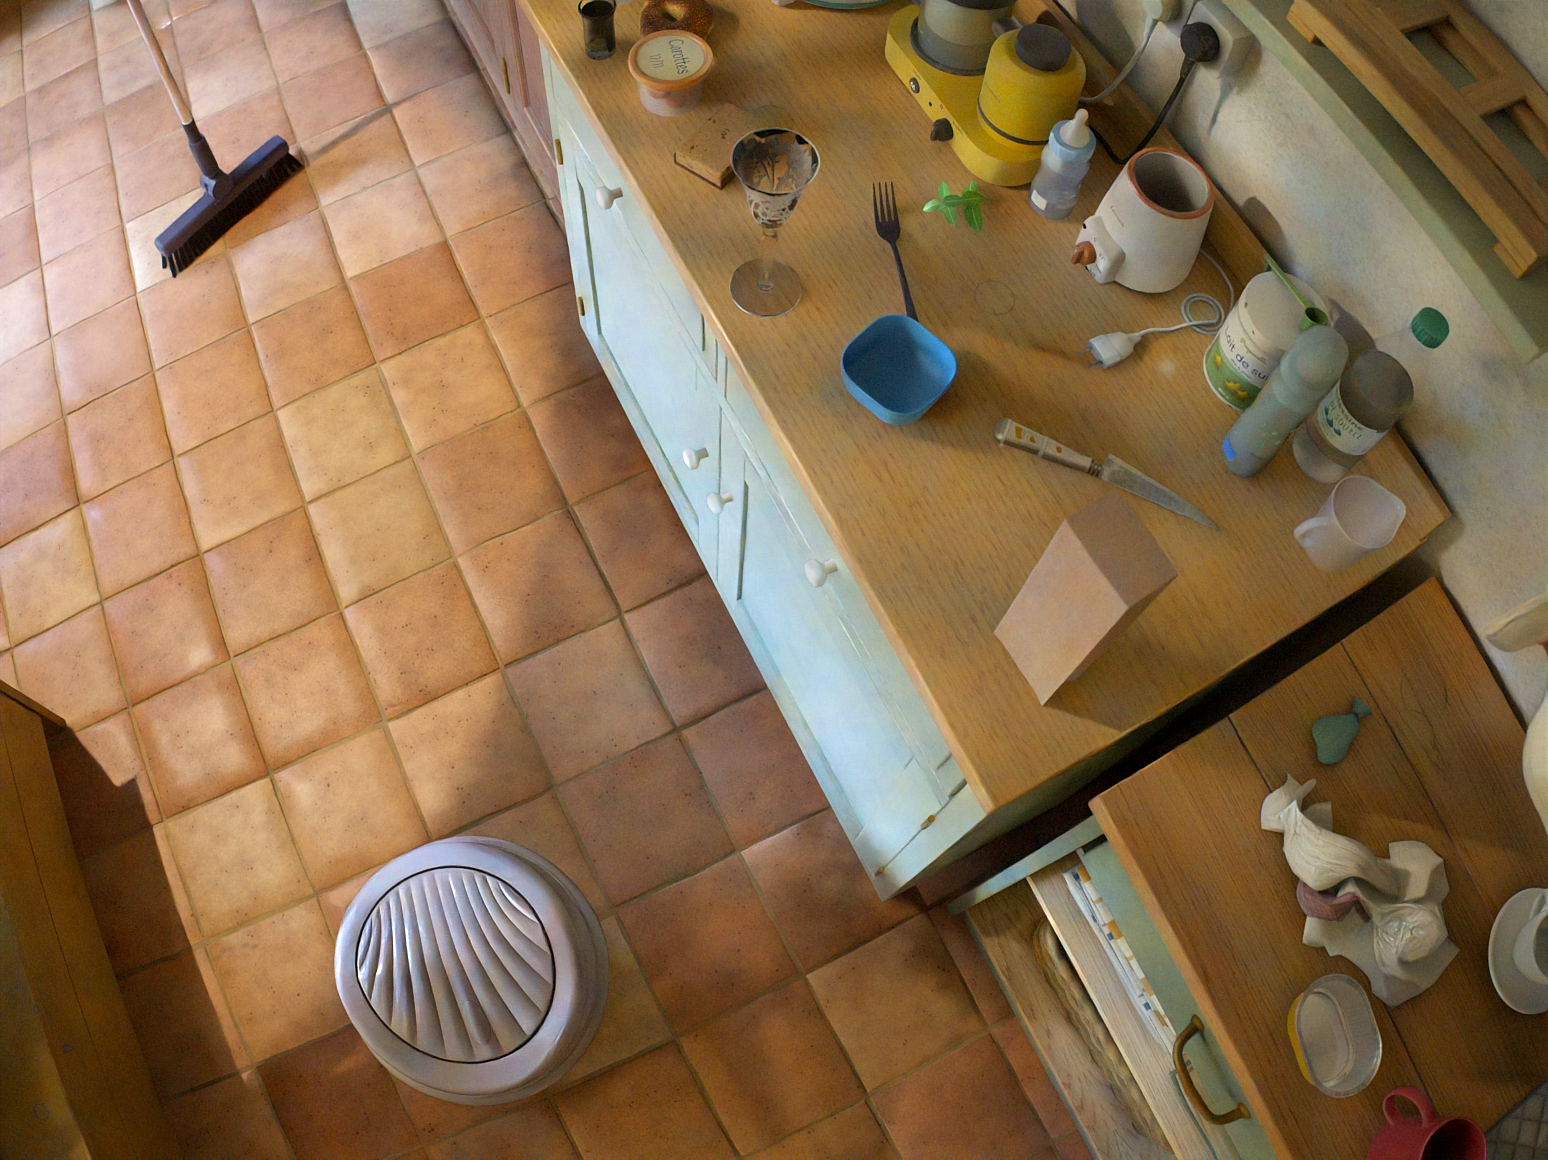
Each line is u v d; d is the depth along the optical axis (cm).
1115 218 116.7
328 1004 172.8
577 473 212.0
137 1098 147.4
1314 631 141.8
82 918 160.5
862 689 133.5
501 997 133.7
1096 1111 160.2
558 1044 134.0
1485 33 78.1
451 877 136.3
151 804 183.9
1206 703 147.5
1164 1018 130.0
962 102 127.0
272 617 198.7
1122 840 101.3
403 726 192.2
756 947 180.2
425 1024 131.9
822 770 175.0
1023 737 102.9
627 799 189.0
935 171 128.4
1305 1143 89.7
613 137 128.8
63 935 151.0
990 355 118.7
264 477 209.6
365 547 204.8
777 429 114.6
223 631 197.7
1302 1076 92.3
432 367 220.0
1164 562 82.2
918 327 114.6
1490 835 101.5
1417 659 109.0
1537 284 69.4
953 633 106.6
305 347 221.2
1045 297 122.0
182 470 209.6
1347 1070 92.2
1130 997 139.7
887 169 128.2
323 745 190.2
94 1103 133.6
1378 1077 92.0
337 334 222.6
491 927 133.3
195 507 206.7
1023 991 167.8
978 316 120.5
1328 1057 92.9
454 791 188.3
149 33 182.1
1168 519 112.0
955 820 119.8
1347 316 113.8
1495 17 77.9
